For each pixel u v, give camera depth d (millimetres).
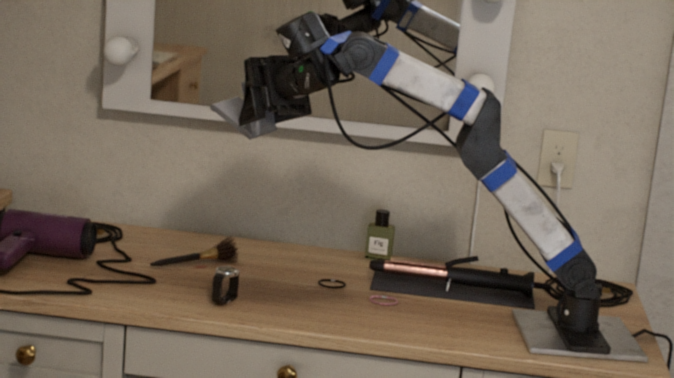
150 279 2221
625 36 2416
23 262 2259
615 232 2505
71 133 2590
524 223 2055
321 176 2549
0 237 2284
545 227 2056
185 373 2085
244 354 2065
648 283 2502
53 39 2548
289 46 1985
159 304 2105
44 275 2200
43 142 2601
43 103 2582
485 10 2390
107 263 2295
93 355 2106
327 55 1967
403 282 2327
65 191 2620
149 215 2611
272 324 2058
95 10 2525
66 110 2580
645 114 2445
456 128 2449
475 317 2180
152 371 2091
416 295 2269
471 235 2541
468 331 2107
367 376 2049
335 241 2577
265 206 2577
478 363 2011
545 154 2479
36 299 2078
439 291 2294
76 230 2271
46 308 2076
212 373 2080
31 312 2081
